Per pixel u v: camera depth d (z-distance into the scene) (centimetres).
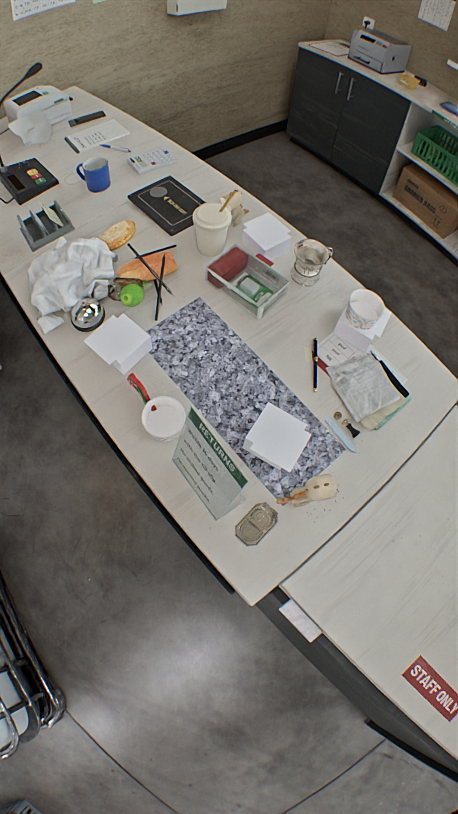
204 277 108.7
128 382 95.8
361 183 261.7
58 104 135.5
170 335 101.0
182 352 99.3
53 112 137.2
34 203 120.7
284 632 132.6
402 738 94.5
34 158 128.8
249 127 267.7
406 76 181.2
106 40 149.2
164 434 89.9
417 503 86.3
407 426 93.8
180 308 104.4
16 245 112.8
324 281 109.9
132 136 137.0
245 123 261.9
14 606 150.5
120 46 157.1
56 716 123.7
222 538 82.6
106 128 138.6
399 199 244.7
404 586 78.7
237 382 96.6
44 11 114.4
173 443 90.4
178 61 186.1
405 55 179.0
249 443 86.7
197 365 98.0
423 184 220.7
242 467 88.9
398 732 89.8
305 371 98.6
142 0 137.4
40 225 109.0
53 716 123.5
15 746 84.5
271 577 79.6
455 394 97.8
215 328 102.2
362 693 84.7
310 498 77.2
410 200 237.5
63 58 144.3
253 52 207.7
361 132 223.6
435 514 85.3
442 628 74.2
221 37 185.1
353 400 94.5
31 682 130.1
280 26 196.8
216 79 213.1
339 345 101.7
